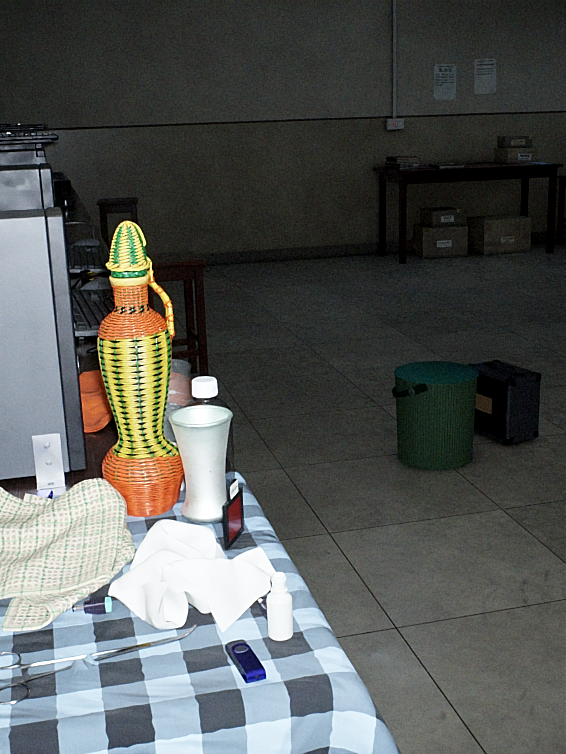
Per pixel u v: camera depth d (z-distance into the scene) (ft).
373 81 26.730
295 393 14.859
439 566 9.219
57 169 25.271
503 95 27.775
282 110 26.321
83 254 9.492
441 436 11.474
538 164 26.626
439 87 27.239
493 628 8.108
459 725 6.860
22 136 9.924
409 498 10.817
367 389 14.948
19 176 5.489
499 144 27.581
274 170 26.705
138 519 3.547
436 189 28.028
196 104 25.713
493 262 26.060
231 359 16.958
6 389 3.810
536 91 27.993
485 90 27.598
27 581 3.022
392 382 15.277
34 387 3.836
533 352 16.798
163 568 2.822
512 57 27.540
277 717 2.440
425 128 27.459
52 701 2.466
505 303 20.847
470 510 10.449
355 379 15.505
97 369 5.624
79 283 8.429
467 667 7.562
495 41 27.291
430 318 19.640
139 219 26.144
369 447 12.448
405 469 11.669
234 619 2.815
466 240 27.029
